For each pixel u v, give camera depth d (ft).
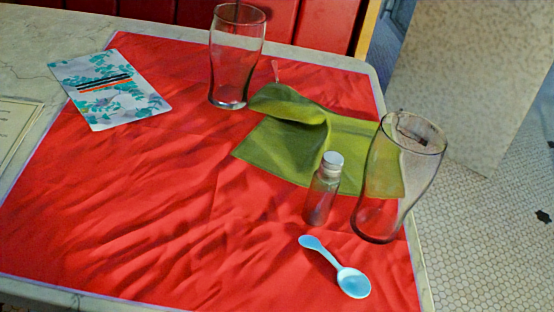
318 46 4.695
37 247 1.630
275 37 4.649
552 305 5.131
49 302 1.483
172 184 2.031
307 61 3.159
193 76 2.738
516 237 5.972
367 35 4.479
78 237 1.710
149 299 1.577
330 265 1.853
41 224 1.714
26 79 2.422
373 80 3.135
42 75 2.478
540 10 5.406
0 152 1.947
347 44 4.683
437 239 5.680
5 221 1.682
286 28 4.597
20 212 1.733
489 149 6.611
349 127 2.599
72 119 2.232
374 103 2.893
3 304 3.883
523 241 5.935
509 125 6.292
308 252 1.885
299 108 2.481
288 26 4.585
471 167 6.892
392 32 10.605
